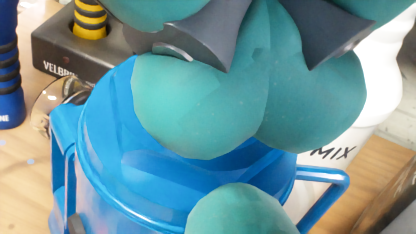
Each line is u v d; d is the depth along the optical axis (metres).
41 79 0.426
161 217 0.138
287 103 0.059
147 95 0.058
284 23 0.056
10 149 0.363
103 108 0.156
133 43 0.060
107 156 0.142
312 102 0.059
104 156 0.142
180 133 0.058
